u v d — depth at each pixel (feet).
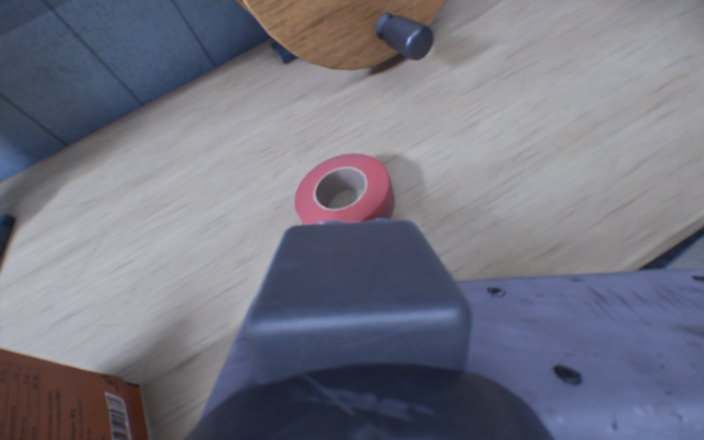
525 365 0.183
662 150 0.654
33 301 0.945
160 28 1.448
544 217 0.641
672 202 0.587
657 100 0.731
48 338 0.837
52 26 1.291
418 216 0.730
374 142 0.928
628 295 0.245
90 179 1.299
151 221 1.011
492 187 0.719
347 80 1.180
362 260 0.171
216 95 1.430
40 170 1.497
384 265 0.165
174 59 1.552
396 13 0.984
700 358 0.184
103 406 0.505
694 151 0.633
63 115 1.504
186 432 0.593
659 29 0.867
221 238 0.874
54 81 1.407
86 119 1.556
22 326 0.894
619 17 0.945
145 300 0.819
